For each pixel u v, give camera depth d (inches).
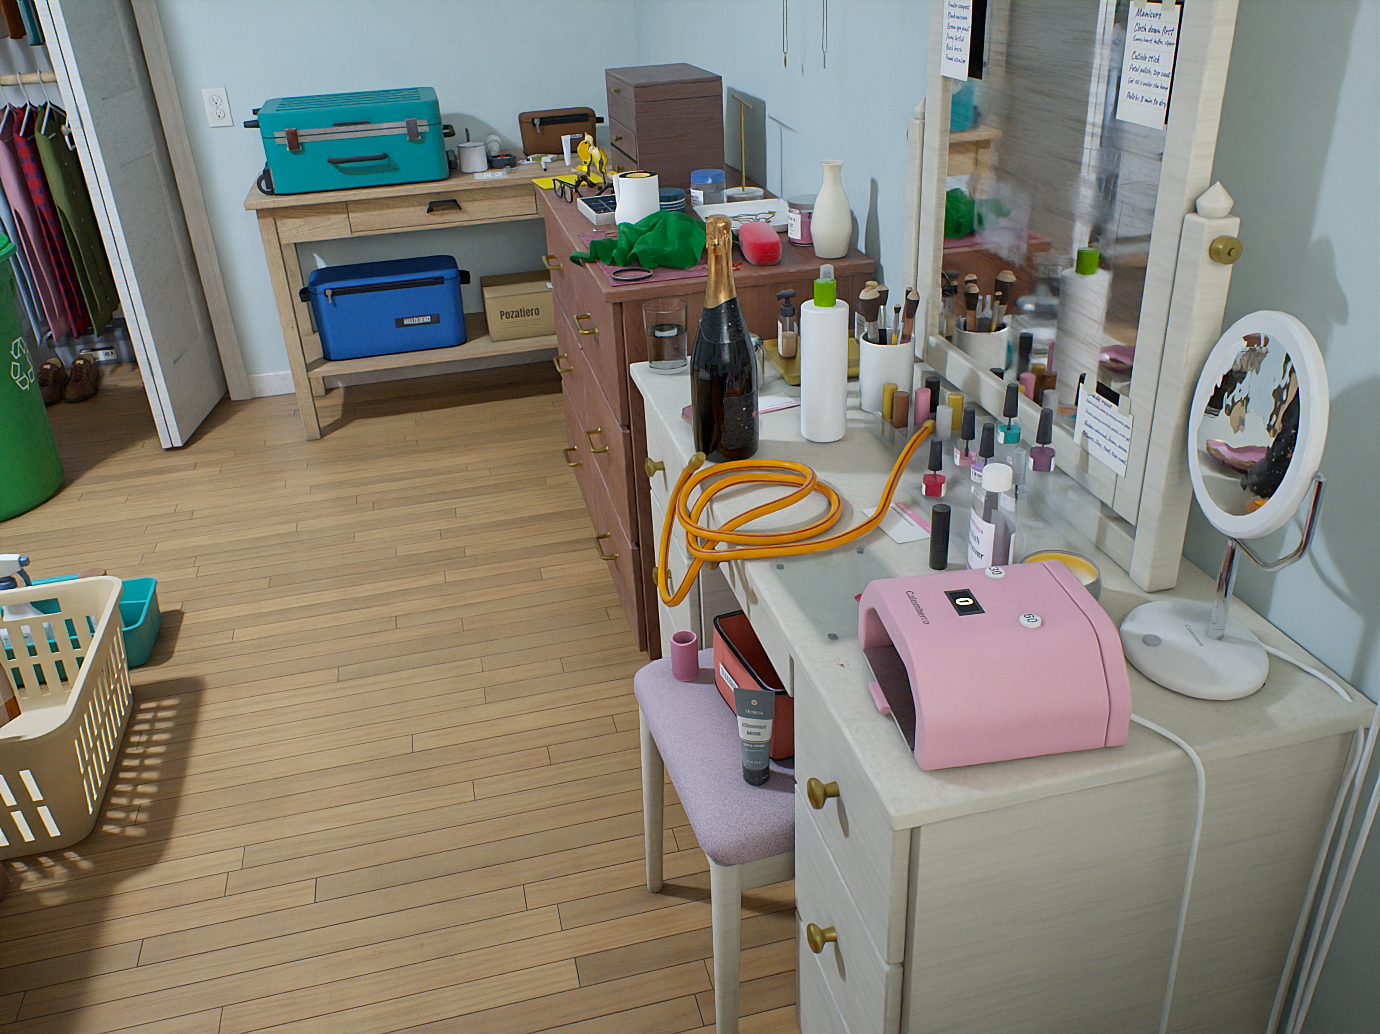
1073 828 38.85
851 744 38.81
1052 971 42.08
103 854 77.93
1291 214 40.50
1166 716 39.23
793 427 62.74
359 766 84.95
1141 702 39.97
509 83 145.04
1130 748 37.84
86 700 79.99
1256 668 40.32
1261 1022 46.97
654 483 74.08
